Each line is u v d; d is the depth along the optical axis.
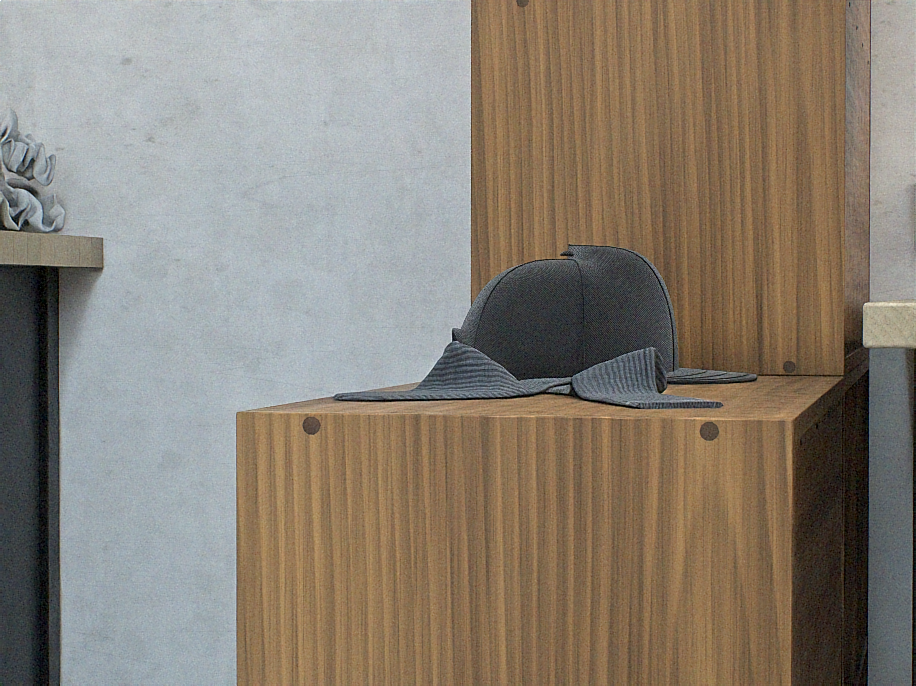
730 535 1.312
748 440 1.309
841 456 1.962
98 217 2.889
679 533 1.319
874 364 2.675
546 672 1.338
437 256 2.791
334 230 2.819
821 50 1.986
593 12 2.030
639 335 1.803
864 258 2.510
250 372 2.848
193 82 2.856
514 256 2.051
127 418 2.885
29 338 2.827
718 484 1.313
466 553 1.348
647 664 1.325
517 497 1.340
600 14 2.029
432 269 2.792
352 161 2.812
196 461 2.866
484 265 2.058
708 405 1.426
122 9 2.875
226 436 2.856
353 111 2.811
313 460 1.368
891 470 2.673
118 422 2.888
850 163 2.117
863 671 2.665
